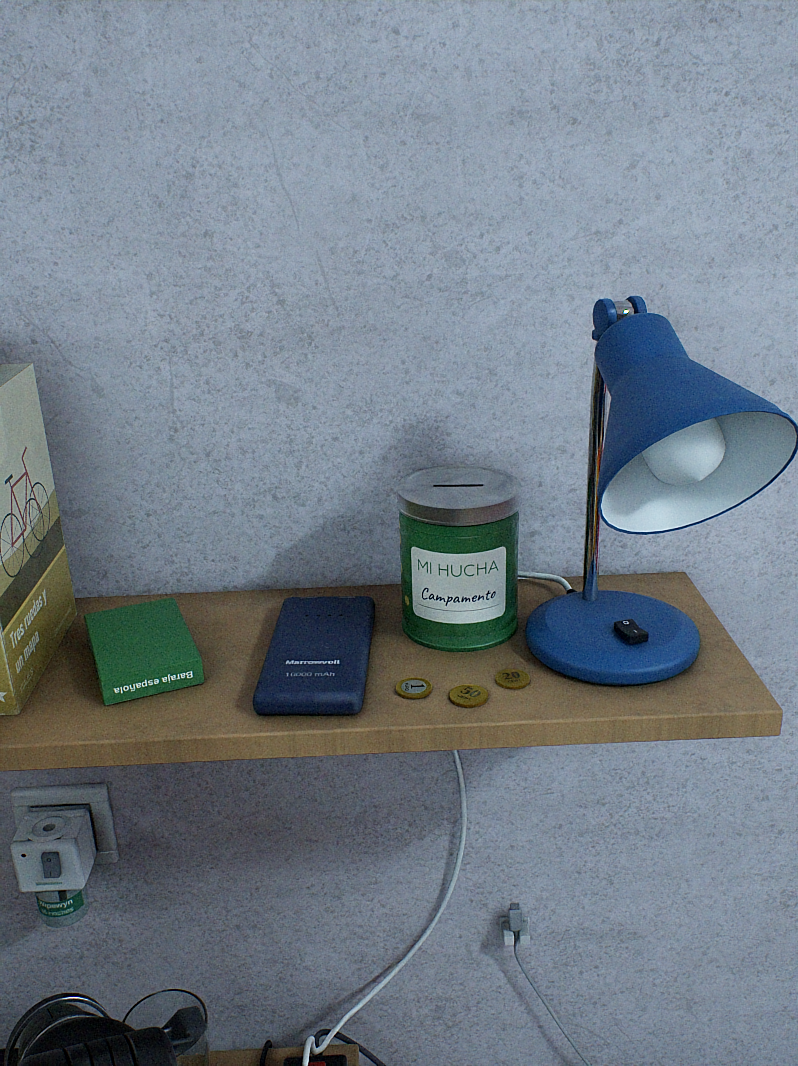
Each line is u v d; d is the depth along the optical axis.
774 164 0.686
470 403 0.744
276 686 0.616
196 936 0.932
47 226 0.687
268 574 0.793
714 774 0.880
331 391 0.737
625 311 0.600
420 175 0.682
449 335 0.724
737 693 0.622
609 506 0.576
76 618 0.745
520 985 0.968
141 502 0.766
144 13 0.639
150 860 0.897
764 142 0.681
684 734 0.607
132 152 0.671
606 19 0.649
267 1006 0.968
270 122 0.666
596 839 0.903
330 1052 0.926
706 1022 0.994
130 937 0.930
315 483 0.764
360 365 0.731
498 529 0.655
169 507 0.768
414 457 0.759
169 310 0.711
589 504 0.675
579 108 0.669
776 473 0.568
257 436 0.749
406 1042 0.992
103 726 0.611
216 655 0.687
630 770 0.876
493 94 0.664
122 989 0.954
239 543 0.782
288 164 0.676
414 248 0.700
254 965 0.948
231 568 0.790
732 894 0.932
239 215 0.688
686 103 0.670
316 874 0.909
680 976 0.970
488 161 0.680
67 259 0.696
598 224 0.698
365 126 0.669
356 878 0.912
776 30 0.655
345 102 0.663
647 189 0.690
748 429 0.572
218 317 0.714
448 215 0.692
